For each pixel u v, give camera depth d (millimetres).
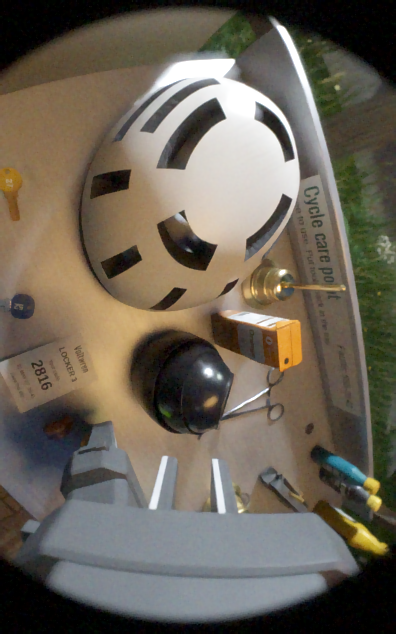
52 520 81
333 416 527
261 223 234
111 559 68
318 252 382
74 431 289
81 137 254
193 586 62
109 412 307
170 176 195
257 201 224
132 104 272
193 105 194
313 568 65
